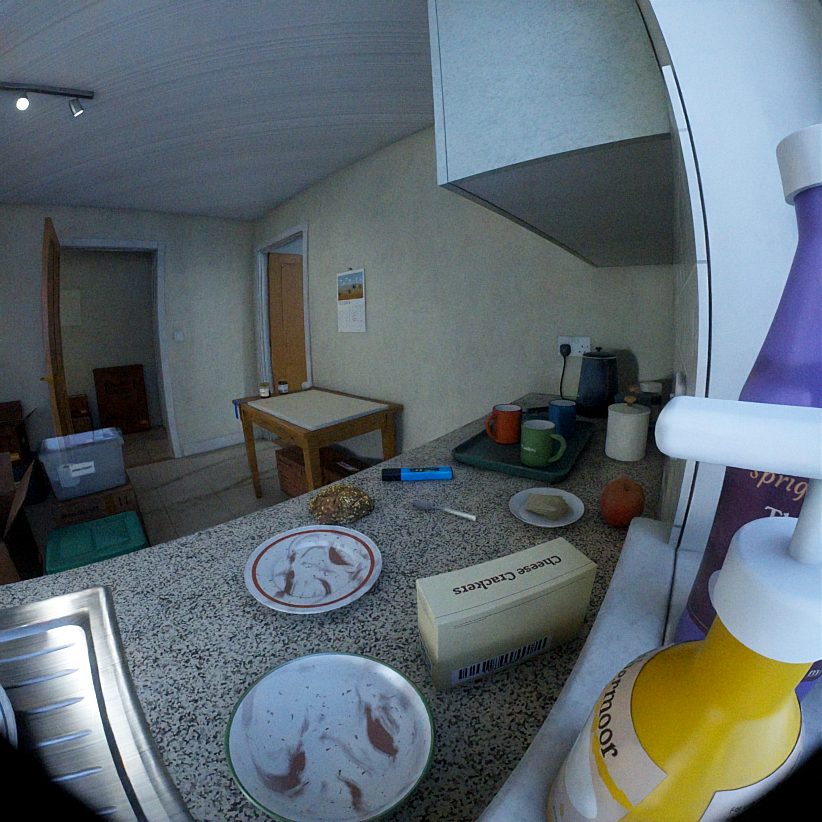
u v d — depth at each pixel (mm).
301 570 407
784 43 109
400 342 2035
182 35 817
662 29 166
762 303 161
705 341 189
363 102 1486
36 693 113
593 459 748
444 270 1787
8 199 1466
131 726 132
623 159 347
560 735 86
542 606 252
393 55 1144
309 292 2652
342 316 2364
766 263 156
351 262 2281
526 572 275
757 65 129
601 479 643
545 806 54
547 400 1352
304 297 2678
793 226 140
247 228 3305
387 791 121
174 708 170
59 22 509
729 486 109
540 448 712
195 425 2944
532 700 209
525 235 1475
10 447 1433
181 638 257
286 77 1213
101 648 203
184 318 2861
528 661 256
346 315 2333
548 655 259
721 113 157
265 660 254
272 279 3367
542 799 58
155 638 246
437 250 1805
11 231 1588
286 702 189
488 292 1628
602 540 444
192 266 2891
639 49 264
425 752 141
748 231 162
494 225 1572
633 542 218
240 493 2247
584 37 300
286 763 141
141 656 216
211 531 482
